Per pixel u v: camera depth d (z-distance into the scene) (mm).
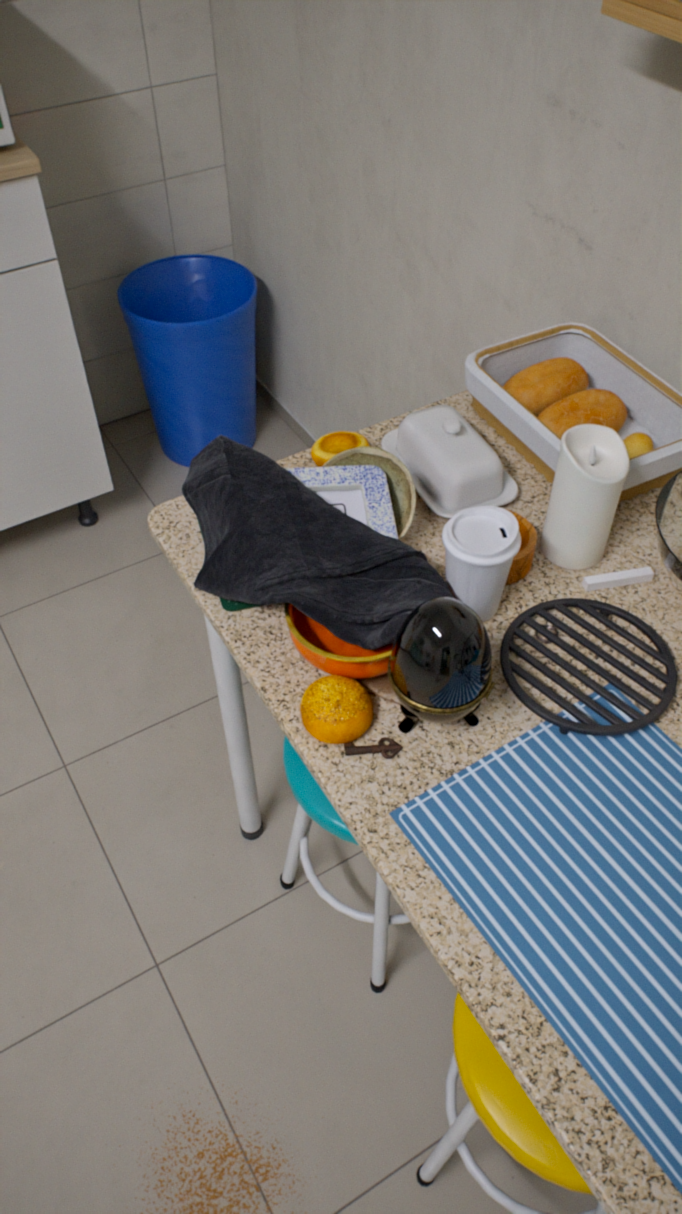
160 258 2300
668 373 1254
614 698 919
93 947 1542
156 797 1735
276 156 1991
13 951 1538
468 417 1268
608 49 1135
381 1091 1390
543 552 1082
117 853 1658
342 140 1738
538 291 1421
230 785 1751
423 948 1537
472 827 842
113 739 1824
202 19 1996
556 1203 1291
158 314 2321
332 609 956
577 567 1062
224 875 1628
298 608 955
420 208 1605
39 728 1843
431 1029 1449
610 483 971
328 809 1204
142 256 2272
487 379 1201
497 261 1479
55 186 2059
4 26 1816
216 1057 1424
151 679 1926
